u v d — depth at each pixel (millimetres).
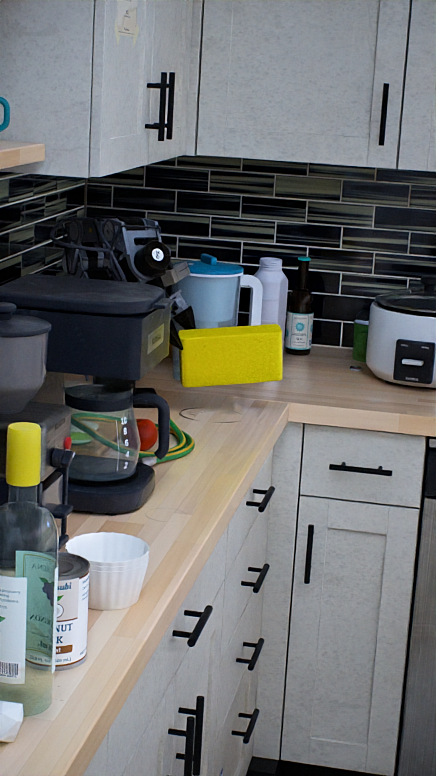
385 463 2762
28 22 2257
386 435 2748
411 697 2862
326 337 3310
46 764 1311
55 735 1367
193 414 2621
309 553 2797
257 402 2740
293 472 2806
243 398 2766
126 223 2562
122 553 1753
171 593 1745
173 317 2617
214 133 2929
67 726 1387
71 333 1956
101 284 2078
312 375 3004
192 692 2173
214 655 2306
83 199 3335
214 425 2551
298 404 2751
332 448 2776
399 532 2789
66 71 2263
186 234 3321
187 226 3316
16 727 1337
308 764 3036
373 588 2835
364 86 2854
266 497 2517
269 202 3263
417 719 2870
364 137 2870
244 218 3285
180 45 2824
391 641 2845
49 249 3106
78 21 2240
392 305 2907
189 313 2609
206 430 2514
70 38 2249
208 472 2261
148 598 1724
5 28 2267
